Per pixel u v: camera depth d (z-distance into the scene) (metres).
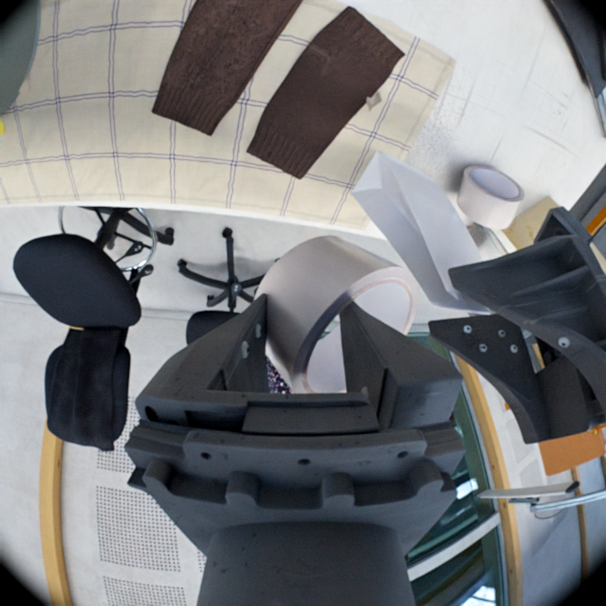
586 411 0.075
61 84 0.139
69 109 0.166
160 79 0.179
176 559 0.812
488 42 0.155
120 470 1.037
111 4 0.095
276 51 0.180
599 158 0.253
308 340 0.109
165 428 0.052
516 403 0.126
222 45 0.163
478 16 0.131
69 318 0.704
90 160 0.225
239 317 0.101
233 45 0.165
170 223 1.175
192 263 1.427
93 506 0.823
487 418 1.848
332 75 0.202
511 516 1.237
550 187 0.328
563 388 0.099
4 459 0.670
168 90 0.188
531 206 0.368
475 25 0.142
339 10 0.147
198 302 1.738
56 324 1.365
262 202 0.329
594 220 0.432
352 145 0.275
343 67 0.196
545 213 0.344
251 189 0.311
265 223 1.276
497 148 0.275
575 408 0.085
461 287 0.114
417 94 0.222
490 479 1.568
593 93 0.144
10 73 0.077
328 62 0.190
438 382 0.059
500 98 0.212
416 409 0.062
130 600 0.517
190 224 1.204
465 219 0.390
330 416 0.052
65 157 0.208
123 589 0.552
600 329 0.069
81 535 0.669
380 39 0.169
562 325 0.077
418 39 0.168
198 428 0.053
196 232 1.252
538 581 0.747
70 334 0.702
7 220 0.836
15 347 1.115
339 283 0.110
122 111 0.193
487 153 0.284
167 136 0.232
